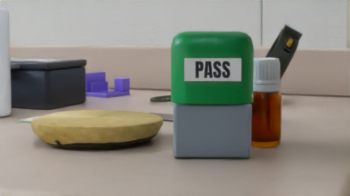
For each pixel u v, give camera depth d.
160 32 0.723
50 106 0.543
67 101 0.566
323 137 0.405
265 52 0.667
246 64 0.333
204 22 0.703
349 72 0.638
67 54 0.749
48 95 0.541
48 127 0.361
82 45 0.751
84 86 0.591
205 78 0.332
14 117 0.499
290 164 0.325
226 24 0.695
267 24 0.679
